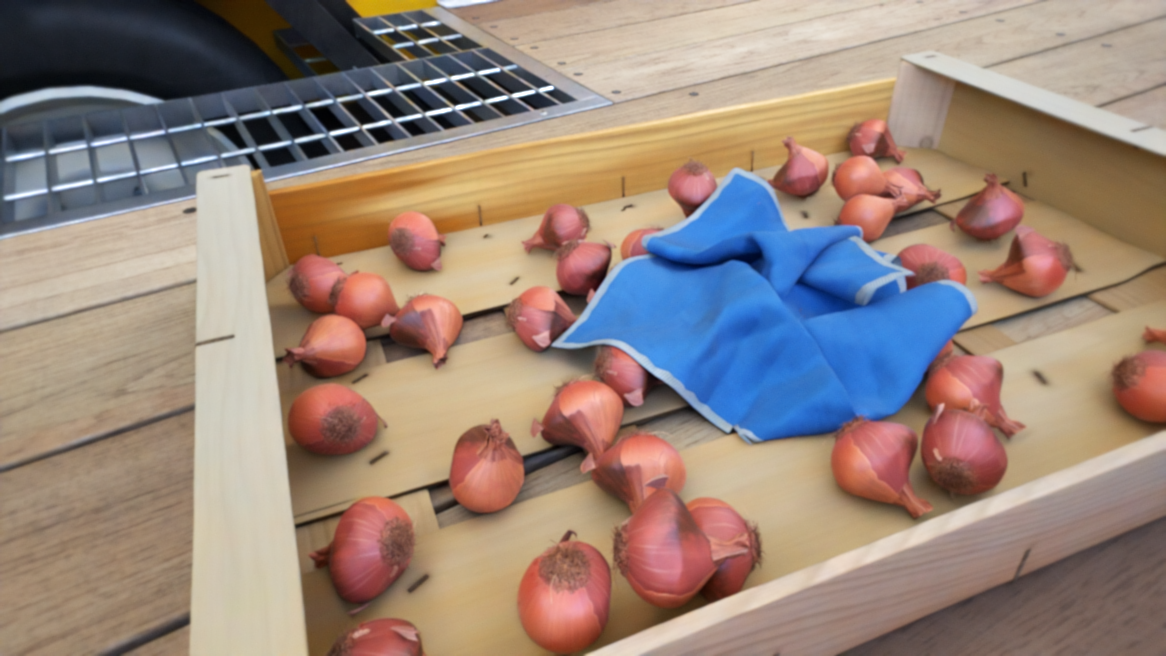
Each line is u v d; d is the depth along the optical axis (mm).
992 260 529
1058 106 554
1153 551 341
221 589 238
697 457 382
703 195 539
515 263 538
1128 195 538
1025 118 596
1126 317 472
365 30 1079
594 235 569
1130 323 467
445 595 321
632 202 612
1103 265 520
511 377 436
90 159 716
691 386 396
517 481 350
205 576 242
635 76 885
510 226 583
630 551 280
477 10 1147
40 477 390
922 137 680
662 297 450
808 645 285
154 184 931
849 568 265
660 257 490
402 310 443
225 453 286
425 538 345
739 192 517
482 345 461
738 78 873
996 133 623
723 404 408
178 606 328
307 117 822
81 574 342
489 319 495
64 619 325
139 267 555
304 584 327
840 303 444
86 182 681
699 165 546
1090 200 563
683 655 252
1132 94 802
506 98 845
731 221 507
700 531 287
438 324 444
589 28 1056
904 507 346
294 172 686
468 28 1068
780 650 278
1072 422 398
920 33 998
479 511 346
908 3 1119
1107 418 400
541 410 413
